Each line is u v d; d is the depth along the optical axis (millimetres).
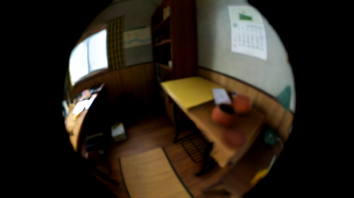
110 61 1198
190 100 579
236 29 457
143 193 503
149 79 1746
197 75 1077
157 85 1748
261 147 295
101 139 947
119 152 946
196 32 846
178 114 1208
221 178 235
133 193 463
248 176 189
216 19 567
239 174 220
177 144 1151
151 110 1839
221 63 721
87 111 586
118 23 938
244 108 434
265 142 309
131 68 1494
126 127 1393
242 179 191
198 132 1322
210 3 504
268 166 164
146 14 1135
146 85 1767
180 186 634
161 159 943
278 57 247
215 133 379
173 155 1002
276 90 330
